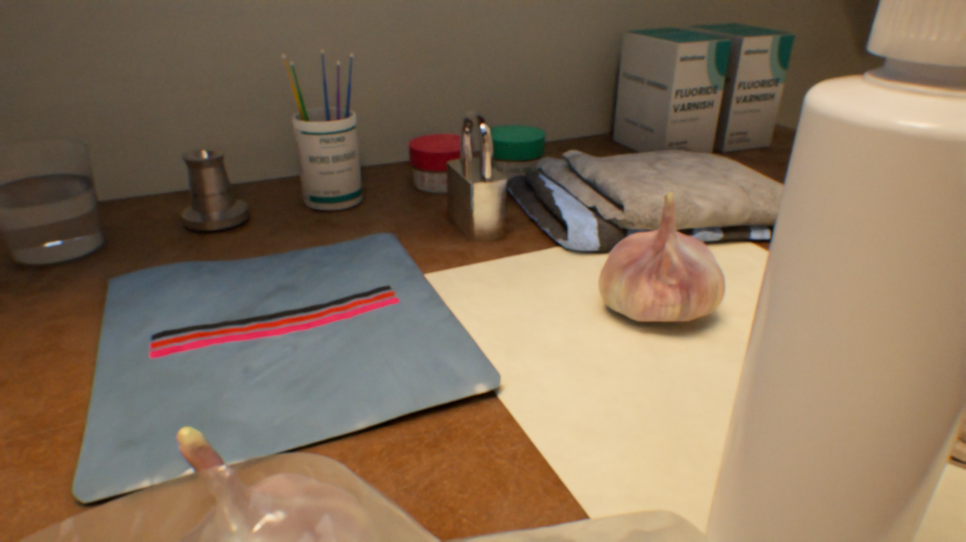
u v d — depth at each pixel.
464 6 0.525
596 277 0.370
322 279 0.364
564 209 0.408
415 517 0.220
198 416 0.260
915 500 0.157
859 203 0.130
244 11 0.462
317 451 0.247
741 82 0.550
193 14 0.450
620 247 0.324
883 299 0.134
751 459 0.172
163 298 0.343
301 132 0.434
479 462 0.242
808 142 0.139
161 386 0.277
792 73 0.701
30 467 0.241
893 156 0.123
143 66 0.452
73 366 0.296
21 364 0.298
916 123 0.120
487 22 0.538
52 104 0.440
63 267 0.382
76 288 0.360
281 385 0.277
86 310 0.339
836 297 0.140
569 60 0.584
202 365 0.290
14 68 0.423
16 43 0.418
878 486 0.153
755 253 0.397
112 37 0.437
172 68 0.459
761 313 0.163
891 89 0.130
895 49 0.127
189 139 0.483
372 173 0.530
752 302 0.345
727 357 0.301
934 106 0.122
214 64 0.469
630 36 0.559
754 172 0.452
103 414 0.262
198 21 0.453
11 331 0.322
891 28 0.128
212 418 0.259
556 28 0.566
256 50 0.476
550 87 0.588
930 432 0.146
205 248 0.405
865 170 0.128
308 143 0.436
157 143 0.476
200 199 0.422
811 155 0.139
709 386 0.282
